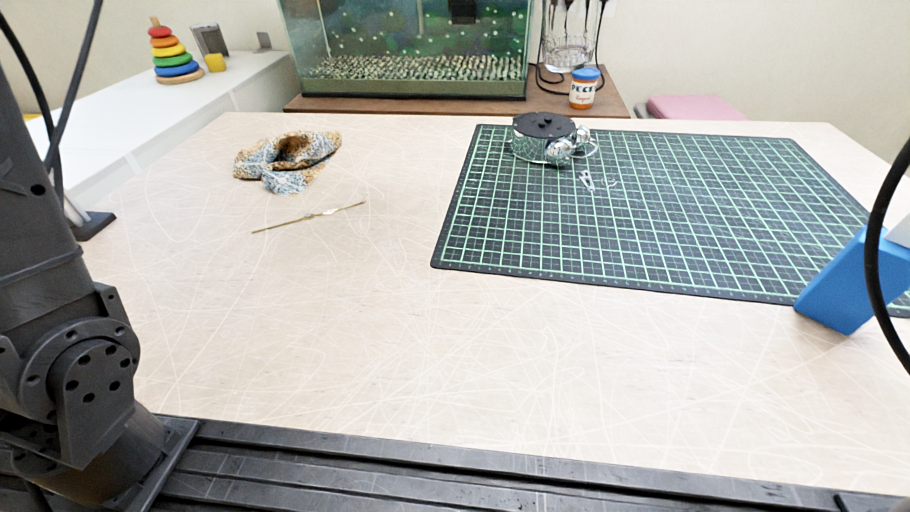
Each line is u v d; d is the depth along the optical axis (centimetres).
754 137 73.4
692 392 36.0
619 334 41.1
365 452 28.9
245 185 66.3
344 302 45.6
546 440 33.1
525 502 26.2
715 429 33.4
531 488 27.4
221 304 46.0
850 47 109.8
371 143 77.0
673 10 109.6
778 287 45.0
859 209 55.7
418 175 67.1
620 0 109.7
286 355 40.4
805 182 61.4
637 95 125.8
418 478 27.5
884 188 16.7
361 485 27.3
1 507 26.9
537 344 40.4
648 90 124.3
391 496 26.8
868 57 110.8
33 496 24.4
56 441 22.8
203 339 42.2
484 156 71.0
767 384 36.3
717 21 109.9
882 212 17.2
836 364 37.7
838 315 39.4
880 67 112.0
